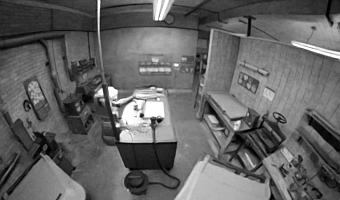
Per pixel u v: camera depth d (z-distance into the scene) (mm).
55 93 1639
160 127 1589
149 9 3020
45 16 1002
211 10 2585
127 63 3974
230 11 2050
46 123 1523
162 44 3727
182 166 1875
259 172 988
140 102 2038
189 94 4567
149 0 2256
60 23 1544
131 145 1356
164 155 1511
